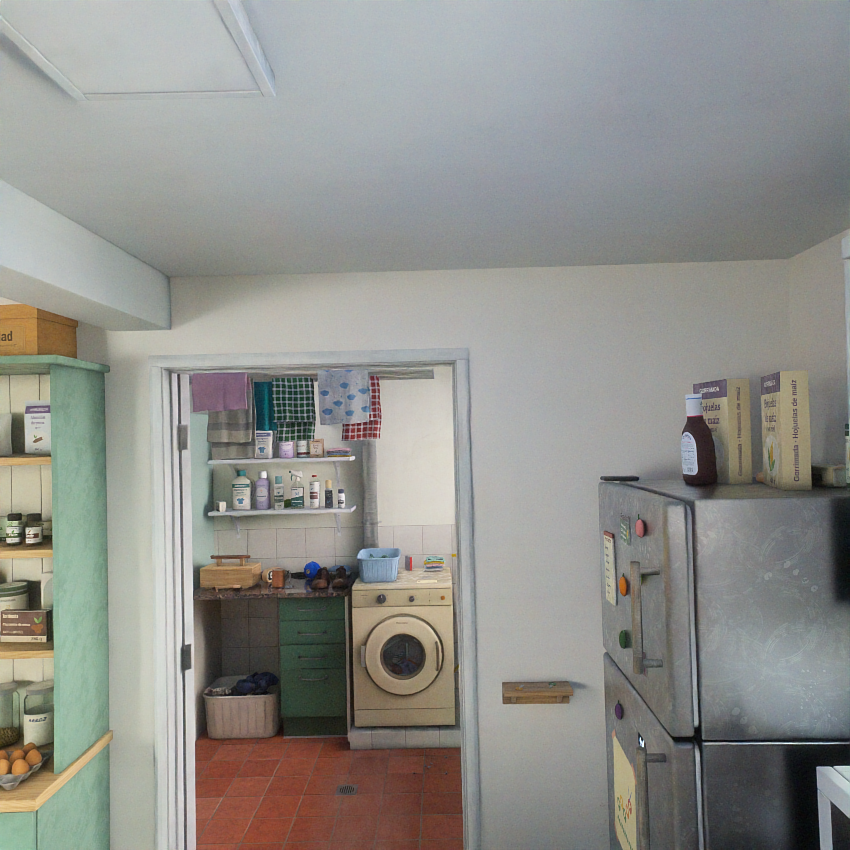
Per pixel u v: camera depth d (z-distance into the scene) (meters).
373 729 4.202
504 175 1.511
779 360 2.341
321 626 4.289
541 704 2.339
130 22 0.885
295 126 1.251
